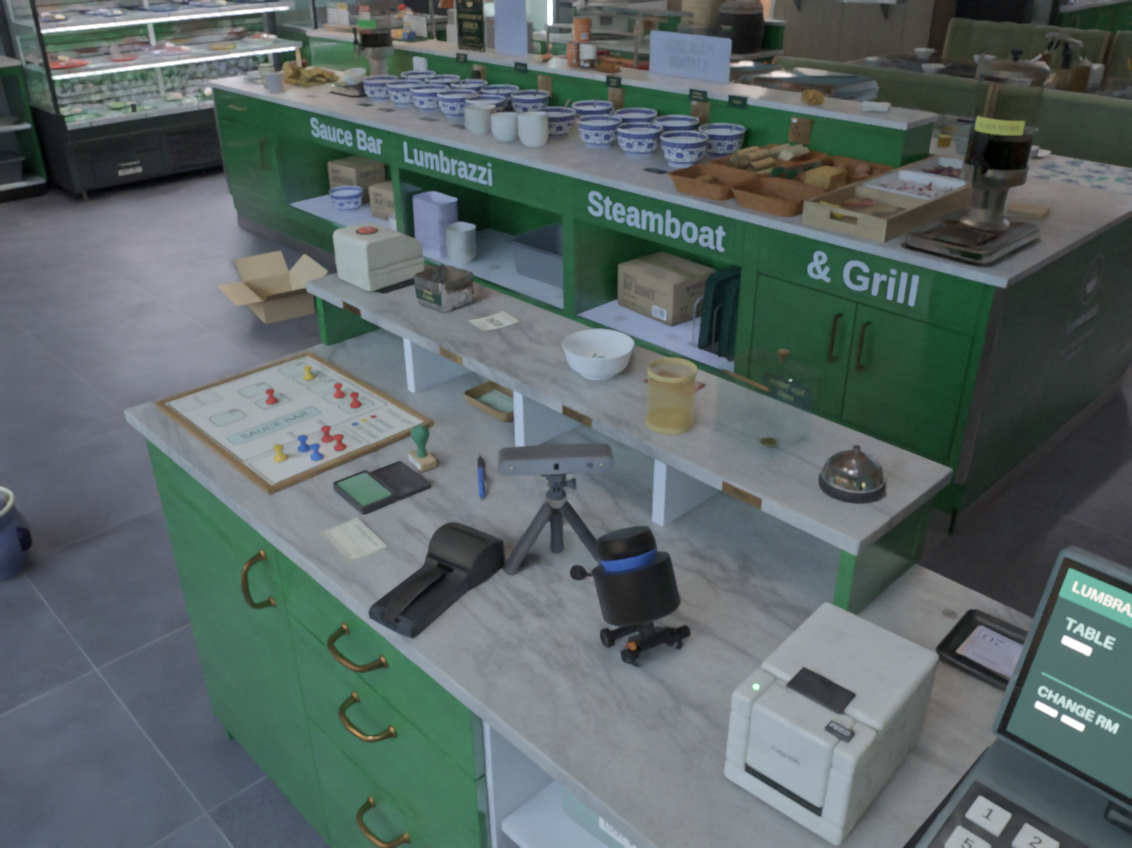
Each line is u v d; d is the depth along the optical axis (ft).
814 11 27.741
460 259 13.934
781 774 3.137
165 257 17.046
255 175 17.303
